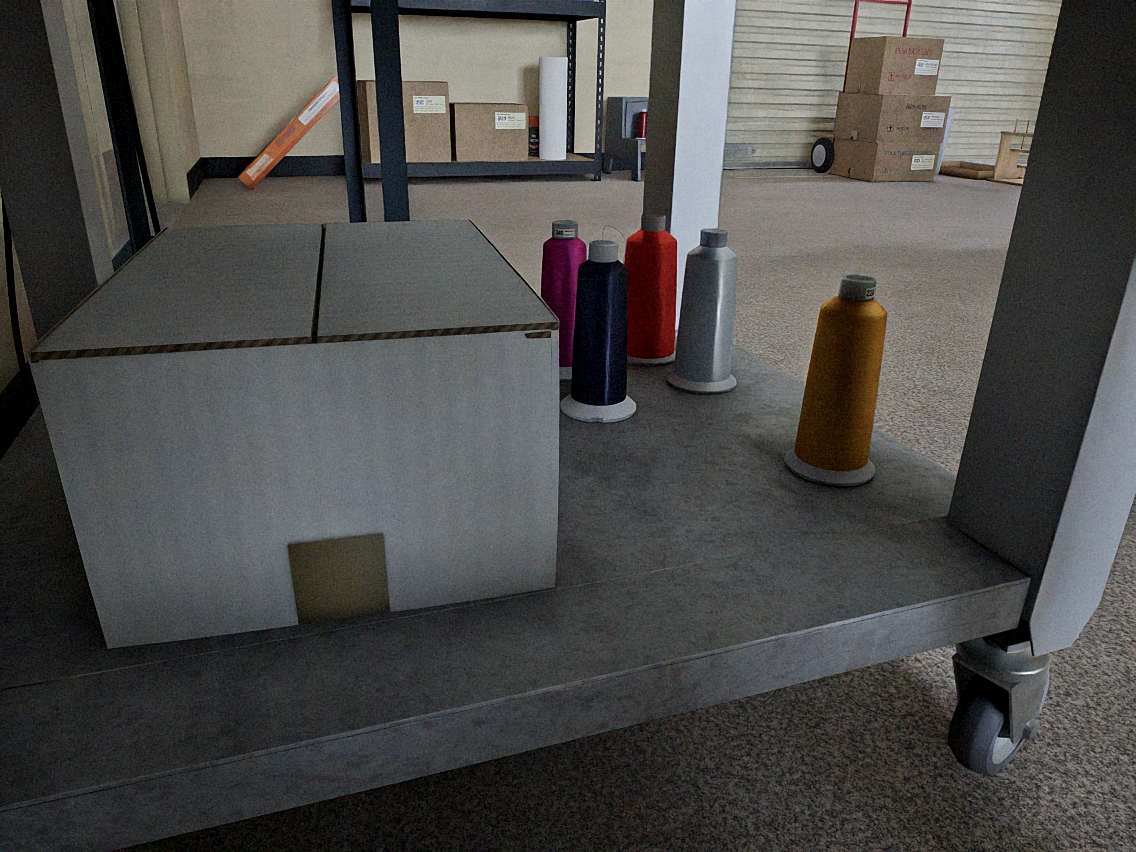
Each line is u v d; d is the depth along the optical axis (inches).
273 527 16.03
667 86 34.37
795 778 23.82
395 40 37.69
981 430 20.27
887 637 18.18
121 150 57.05
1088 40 16.39
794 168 193.61
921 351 62.54
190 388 14.55
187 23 144.69
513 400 16.32
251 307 16.51
